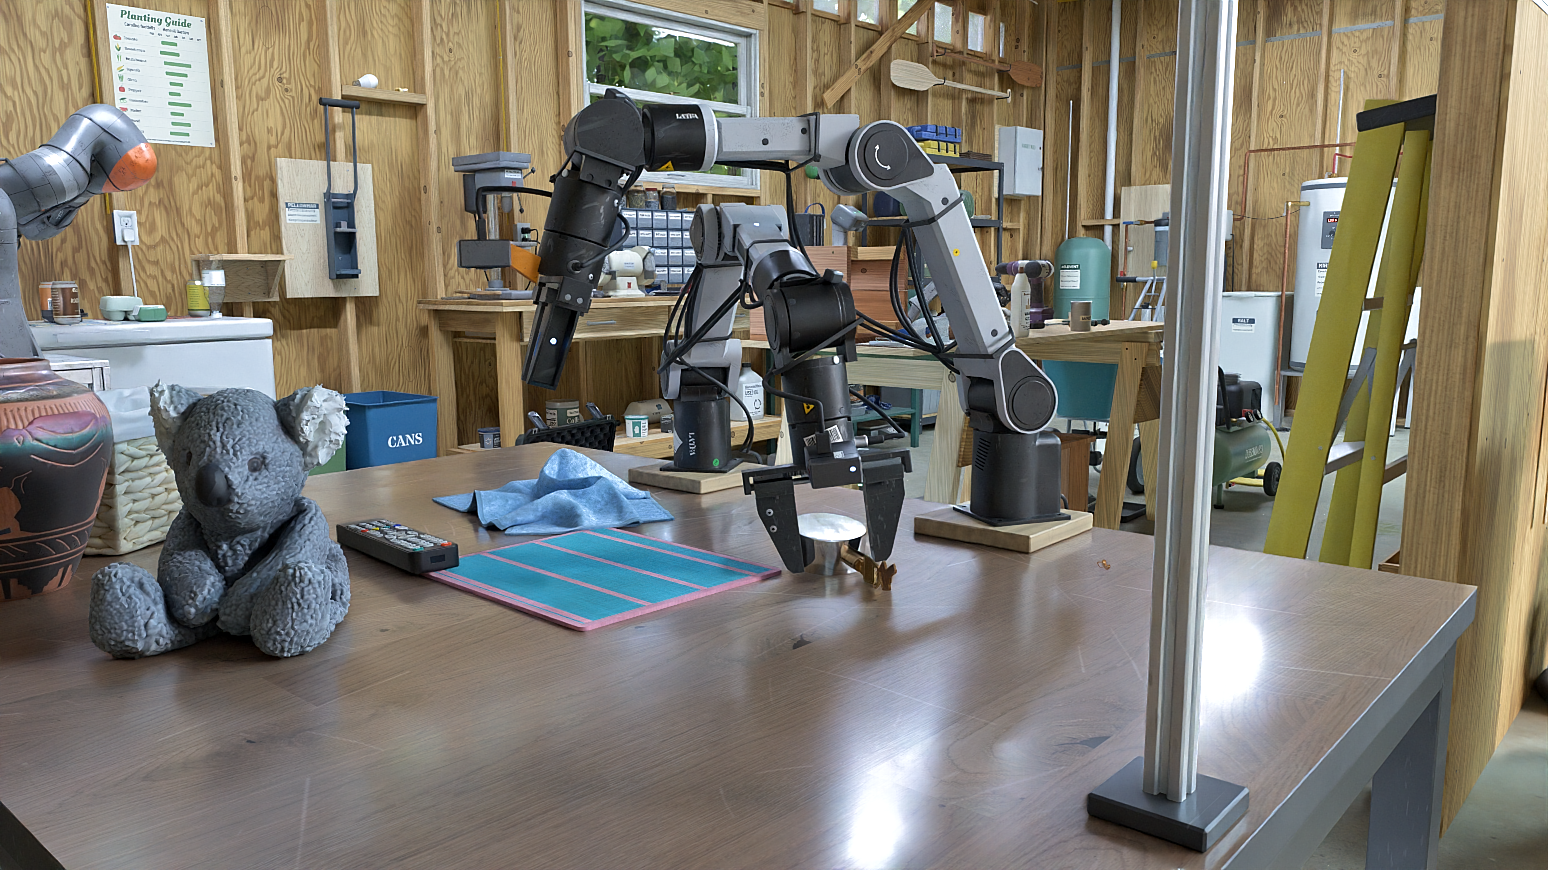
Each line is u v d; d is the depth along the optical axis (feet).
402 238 15.405
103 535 3.571
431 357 15.421
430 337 15.378
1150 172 26.093
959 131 22.319
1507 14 5.735
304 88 14.205
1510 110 5.831
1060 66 27.269
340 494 4.559
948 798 1.907
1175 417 1.736
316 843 1.772
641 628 2.824
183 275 13.352
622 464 5.216
